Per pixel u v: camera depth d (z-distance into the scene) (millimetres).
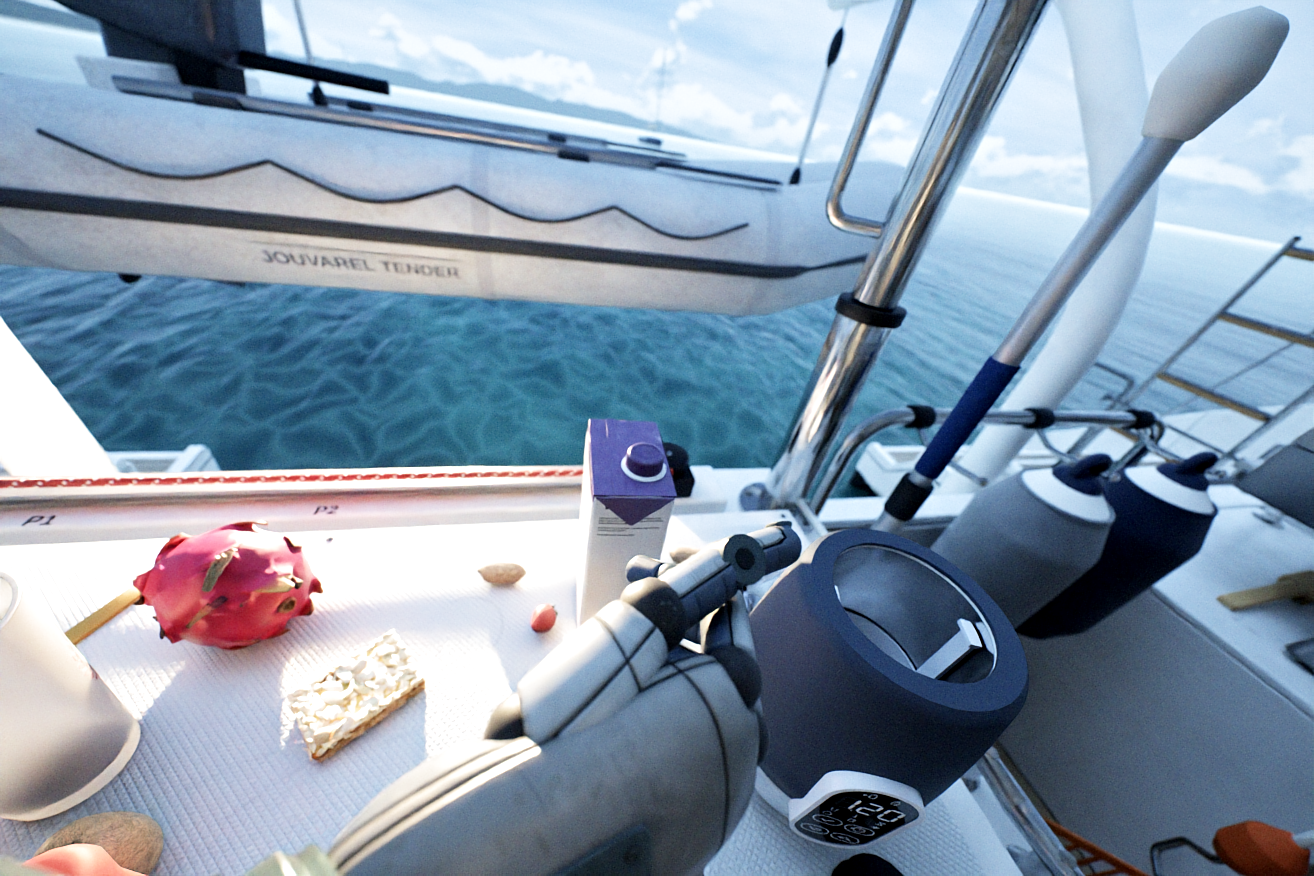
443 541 460
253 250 1054
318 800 281
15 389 559
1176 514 710
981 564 735
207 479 438
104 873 168
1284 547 1077
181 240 1015
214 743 297
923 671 276
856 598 310
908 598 287
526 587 428
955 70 338
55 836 221
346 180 1023
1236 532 1100
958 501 1035
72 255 1019
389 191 1047
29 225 947
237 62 1310
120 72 1109
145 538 452
